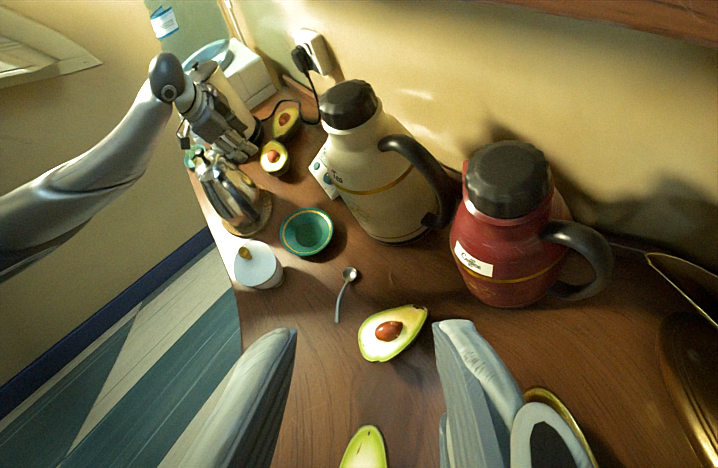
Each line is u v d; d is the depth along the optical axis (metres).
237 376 0.060
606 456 0.232
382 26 0.503
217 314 0.988
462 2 0.376
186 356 0.925
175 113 1.151
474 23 0.380
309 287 0.395
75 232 0.356
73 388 0.987
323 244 0.469
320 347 0.307
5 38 0.774
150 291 1.114
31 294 0.943
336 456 0.253
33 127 0.836
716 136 0.229
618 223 0.374
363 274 0.425
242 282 0.342
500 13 0.349
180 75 0.363
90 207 0.337
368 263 0.445
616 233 0.385
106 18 0.870
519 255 0.256
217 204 0.458
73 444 0.899
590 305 0.305
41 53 0.801
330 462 0.253
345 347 0.305
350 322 0.337
